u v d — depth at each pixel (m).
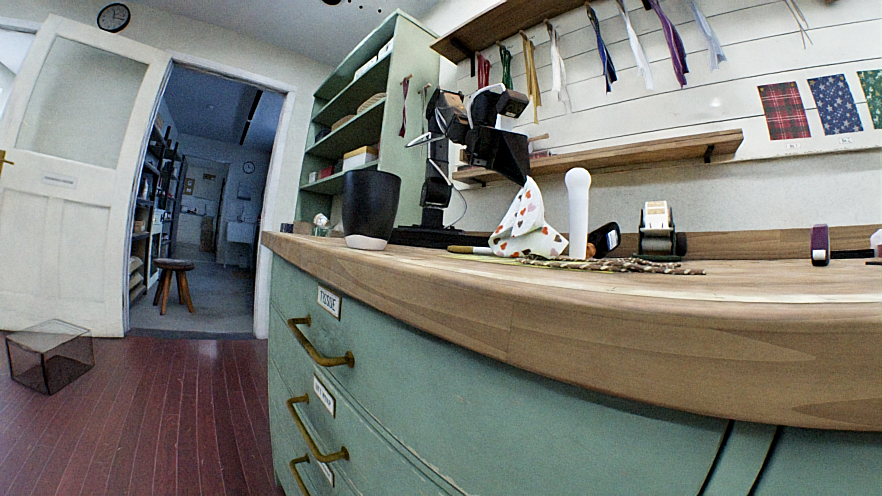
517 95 0.397
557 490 0.090
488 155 0.441
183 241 6.524
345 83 1.912
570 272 0.193
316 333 0.375
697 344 0.052
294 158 2.067
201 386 0.994
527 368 0.102
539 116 0.845
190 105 3.053
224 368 1.234
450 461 0.152
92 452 0.342
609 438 0.083
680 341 0.057
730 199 0.375
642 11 0.541
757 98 0.301
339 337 0.315
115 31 1.126
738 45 0.322
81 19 0.936
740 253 0.332
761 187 0.309
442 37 1.058
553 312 0.099
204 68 1.619
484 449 0.135
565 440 0.100
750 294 0.057
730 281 0.094
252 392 1.086
